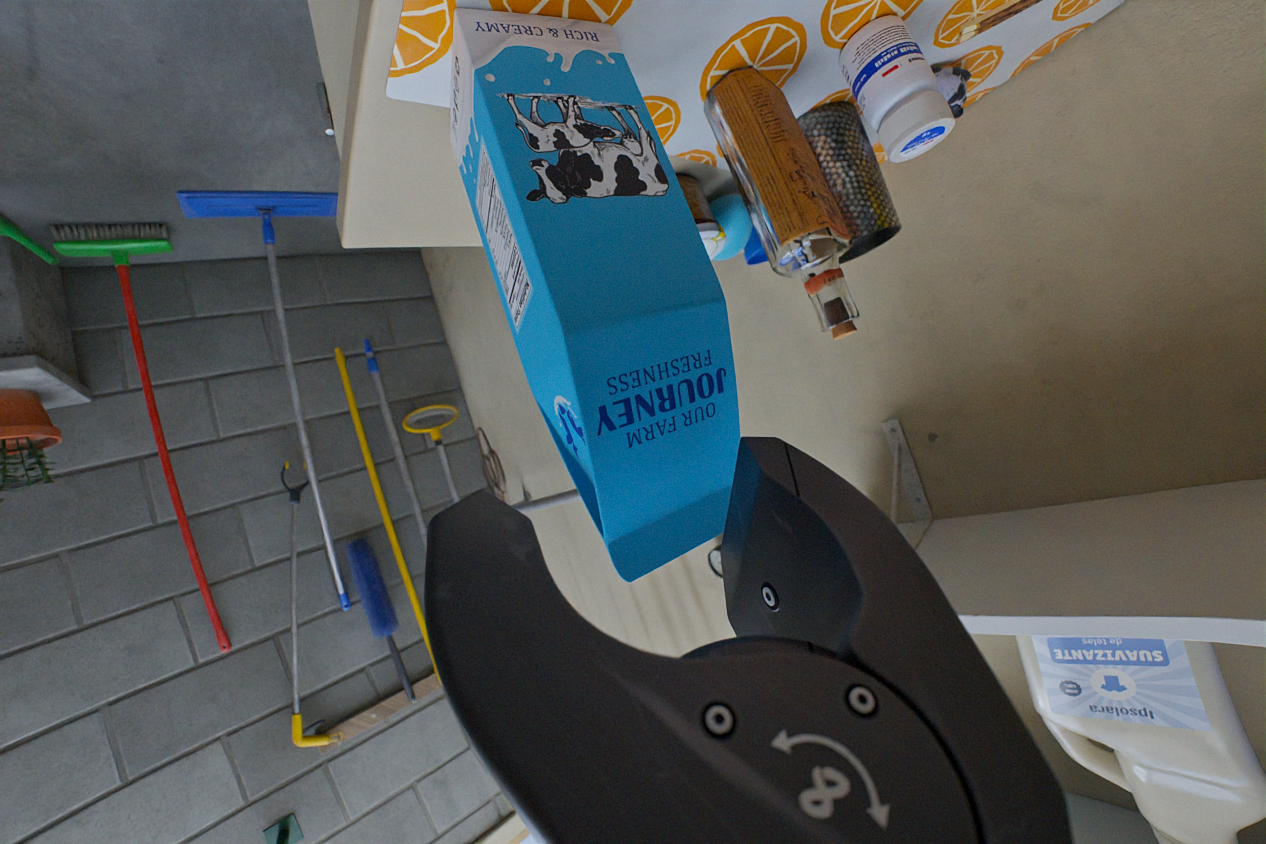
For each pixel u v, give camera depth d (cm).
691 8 21.0
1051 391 41.3
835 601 8.9
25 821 79.0
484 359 149.1
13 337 81.0
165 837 88.6
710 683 6.3
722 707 6.0
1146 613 23.8
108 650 92.0
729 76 26.3
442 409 160.3
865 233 33.5
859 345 55.8
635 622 113.8
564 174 17.1
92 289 107.4
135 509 102.9
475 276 140.2
